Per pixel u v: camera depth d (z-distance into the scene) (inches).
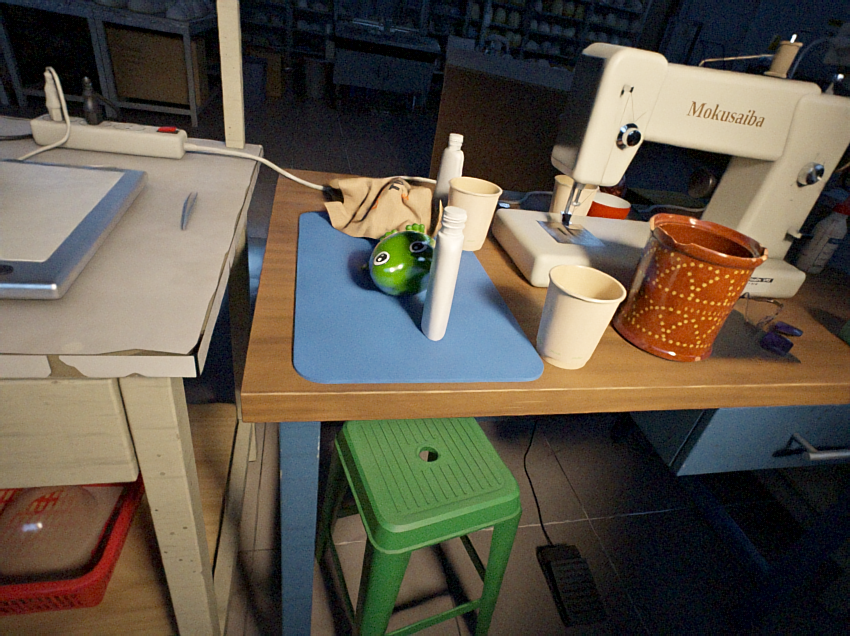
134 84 153.64
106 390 16.30
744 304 29.28
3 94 142.09
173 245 20.71
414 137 195.82
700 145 25.88
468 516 28.99
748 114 25.35
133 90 154.45
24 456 17.11
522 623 40.62
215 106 186.98
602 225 31.33
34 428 16.55
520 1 295.28
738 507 55.45
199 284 18.43
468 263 27.36
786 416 25.67
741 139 26.08
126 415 17.64
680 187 198.58
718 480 58.63
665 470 58.69
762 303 29.87
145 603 31.05
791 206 29.01
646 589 45.00
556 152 26.94
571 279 20.92
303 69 292.58
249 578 40.22
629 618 42.41
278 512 45.80
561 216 28.97
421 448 32.43
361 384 17.49
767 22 353.37
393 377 17.84
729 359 23.06
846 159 28.59
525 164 99.71
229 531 36.79
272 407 16.69
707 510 47.08
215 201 25.53
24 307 15.59
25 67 158.87
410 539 27.60
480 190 29.31
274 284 22.41
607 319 19.09
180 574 22.31
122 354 14.51
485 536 47.16
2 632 28.71
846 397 23.75
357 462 30.61
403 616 39.61
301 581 24.60
